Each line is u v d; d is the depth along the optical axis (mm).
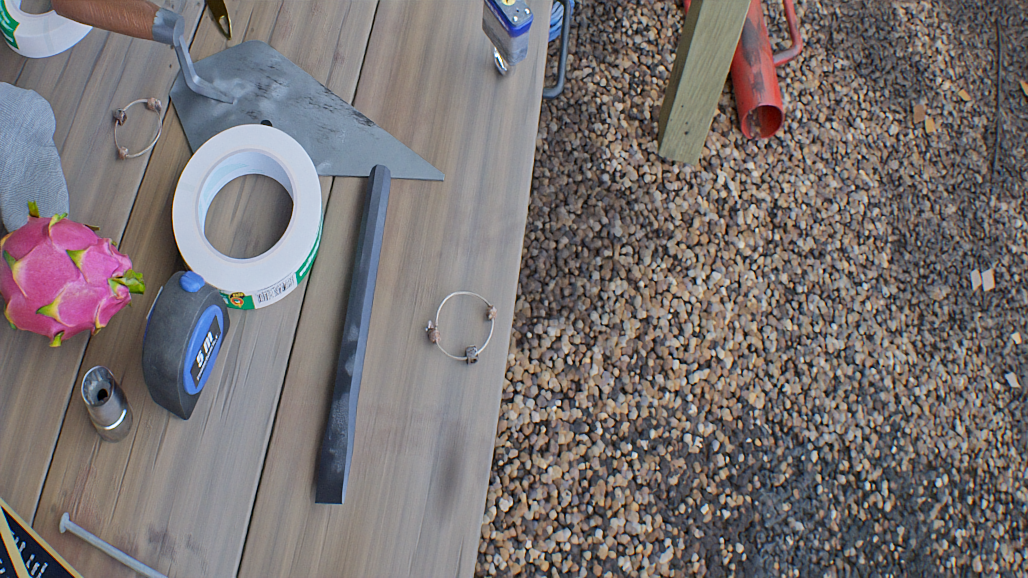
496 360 654
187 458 621
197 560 587
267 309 676
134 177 731
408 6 812
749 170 1798
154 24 718
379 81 773
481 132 747
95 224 710
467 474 614
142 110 762
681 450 1523
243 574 582
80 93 772
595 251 1719
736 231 1728
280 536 595
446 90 767
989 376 1548
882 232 1720
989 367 1557
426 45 790
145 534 595
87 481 611
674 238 1724
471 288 681
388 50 788
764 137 1830
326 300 678
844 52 1949
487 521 1477
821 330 1619
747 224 1735
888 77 1915
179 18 720
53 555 556
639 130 1842
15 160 722
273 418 638
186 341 593
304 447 625
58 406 637
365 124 749
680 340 1622
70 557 585
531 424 1556
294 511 603
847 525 1436
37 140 729
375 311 673
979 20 2013
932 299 1639
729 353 1606
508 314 671
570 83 1903
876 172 1789
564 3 938
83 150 744
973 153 1811
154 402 641
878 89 1899
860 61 1943
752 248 1709
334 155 736
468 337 663
